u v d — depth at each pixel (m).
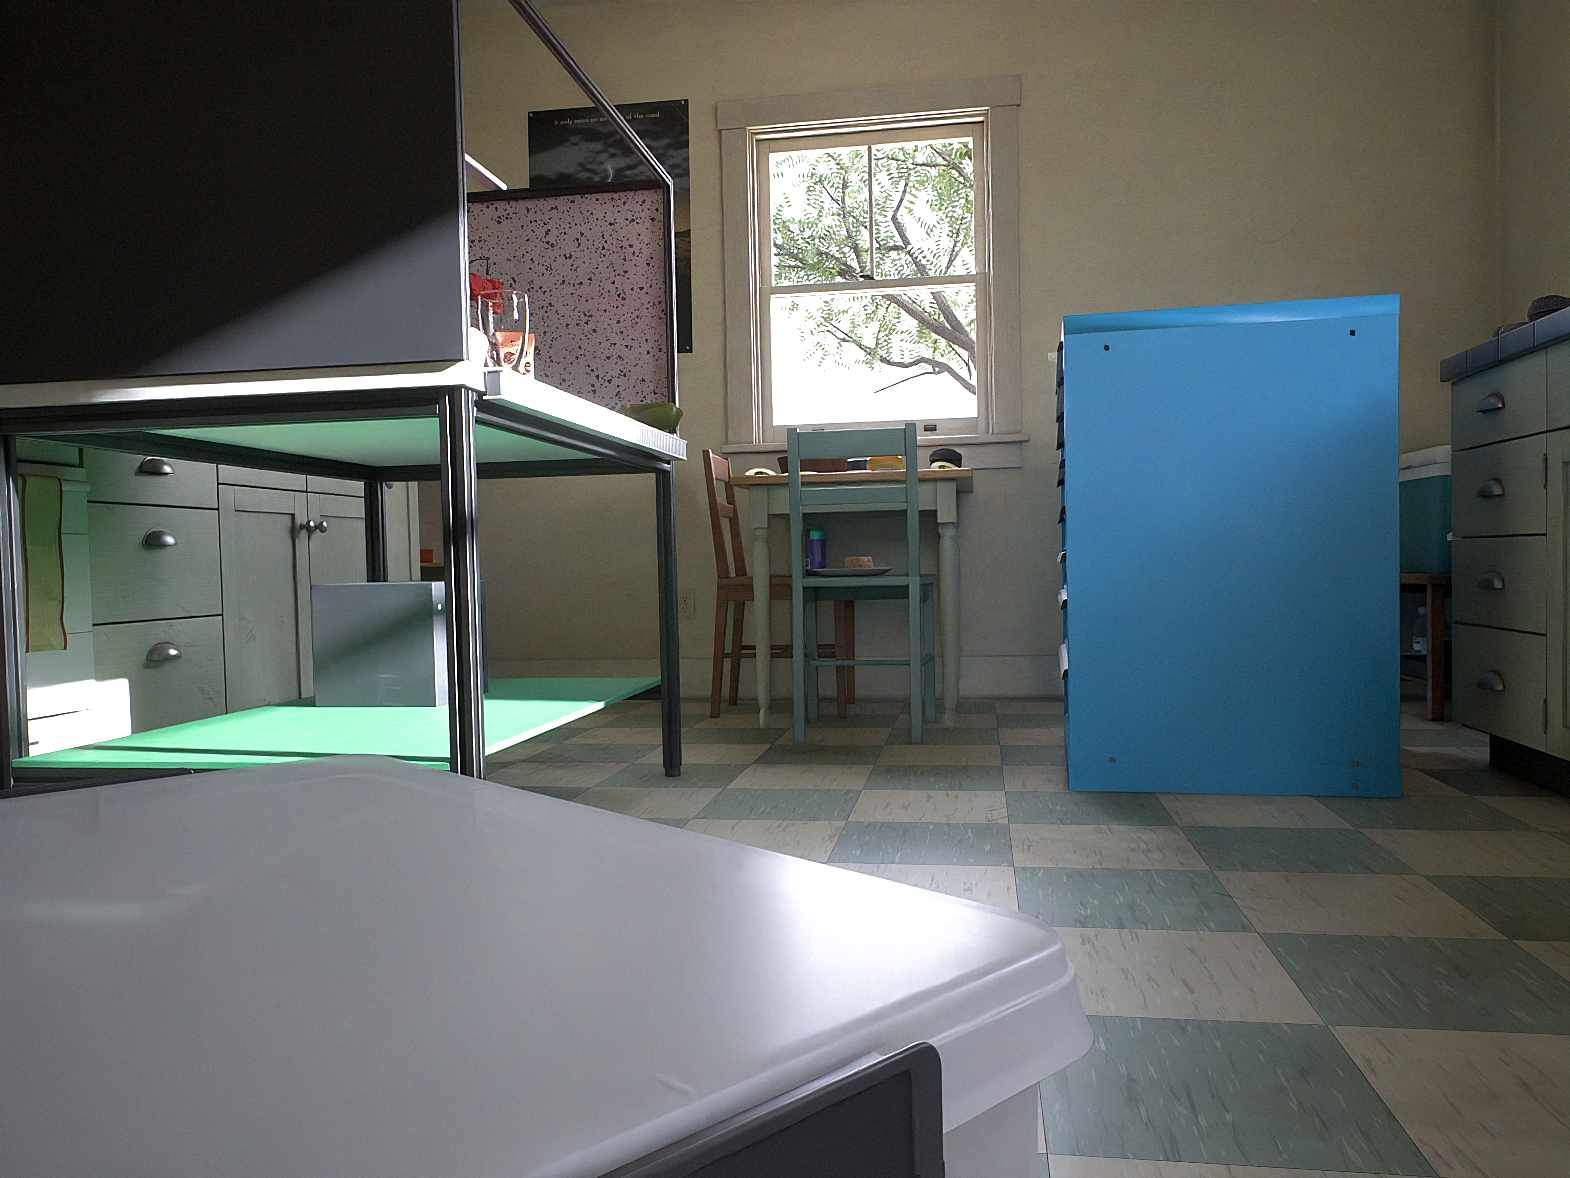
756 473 3.464
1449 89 3.790
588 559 4.325
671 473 2.711
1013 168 4.004
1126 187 3.965
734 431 4.197
